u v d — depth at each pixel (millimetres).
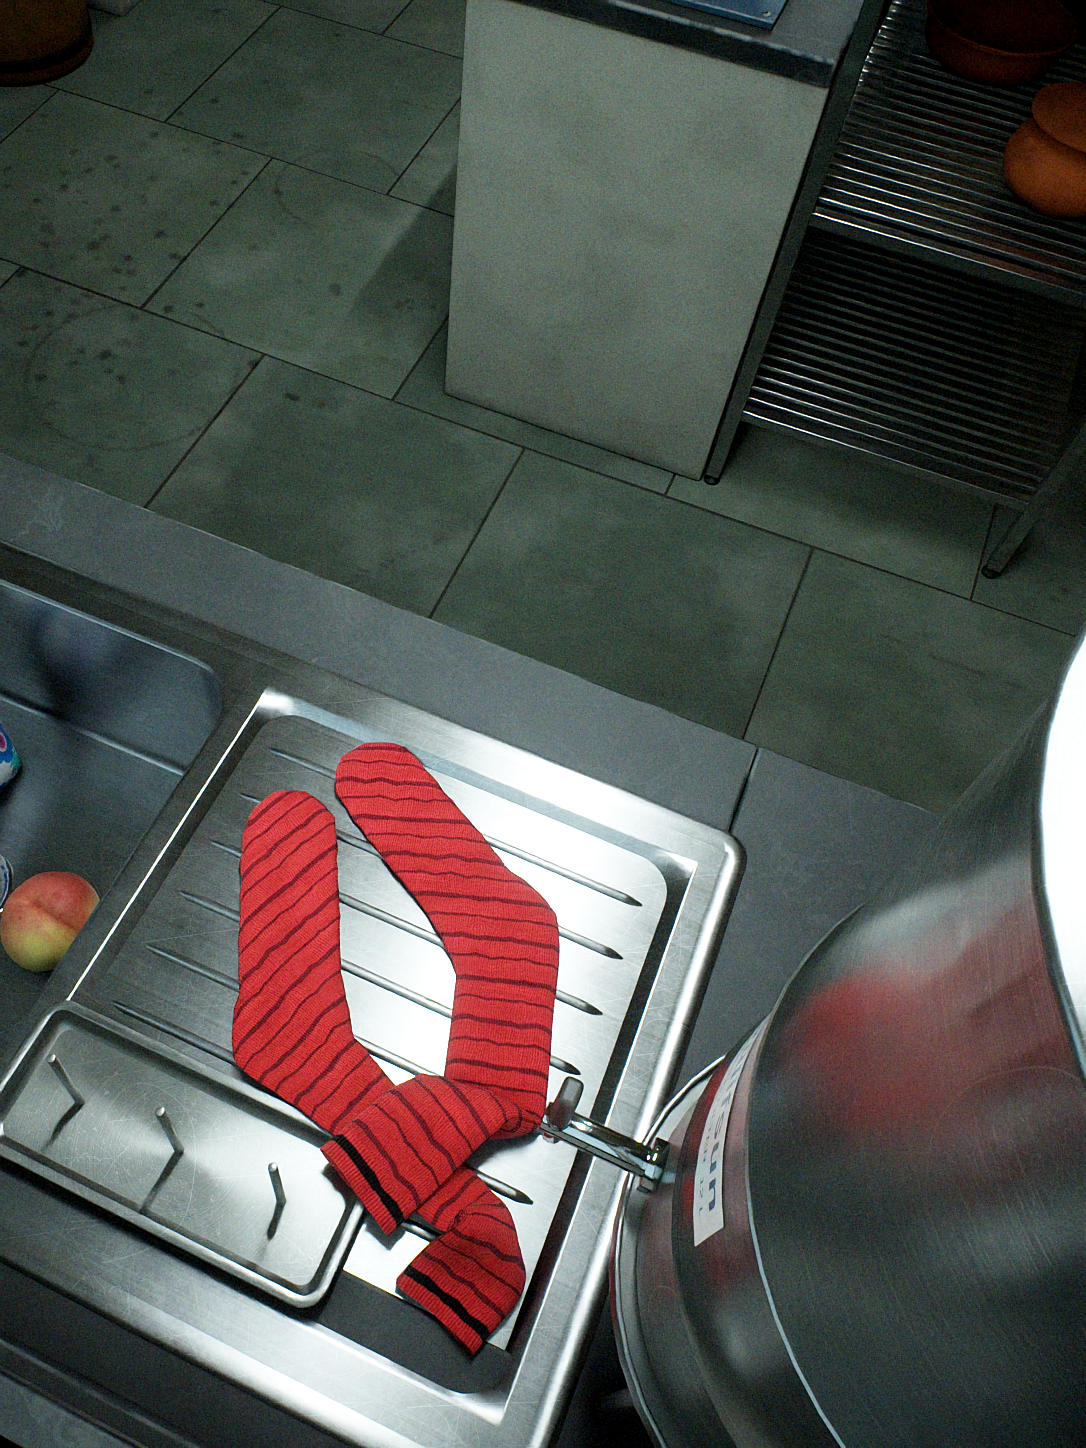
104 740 1194
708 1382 493
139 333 2443
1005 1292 258
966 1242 269
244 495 2226
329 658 1022
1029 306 2300
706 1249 476
